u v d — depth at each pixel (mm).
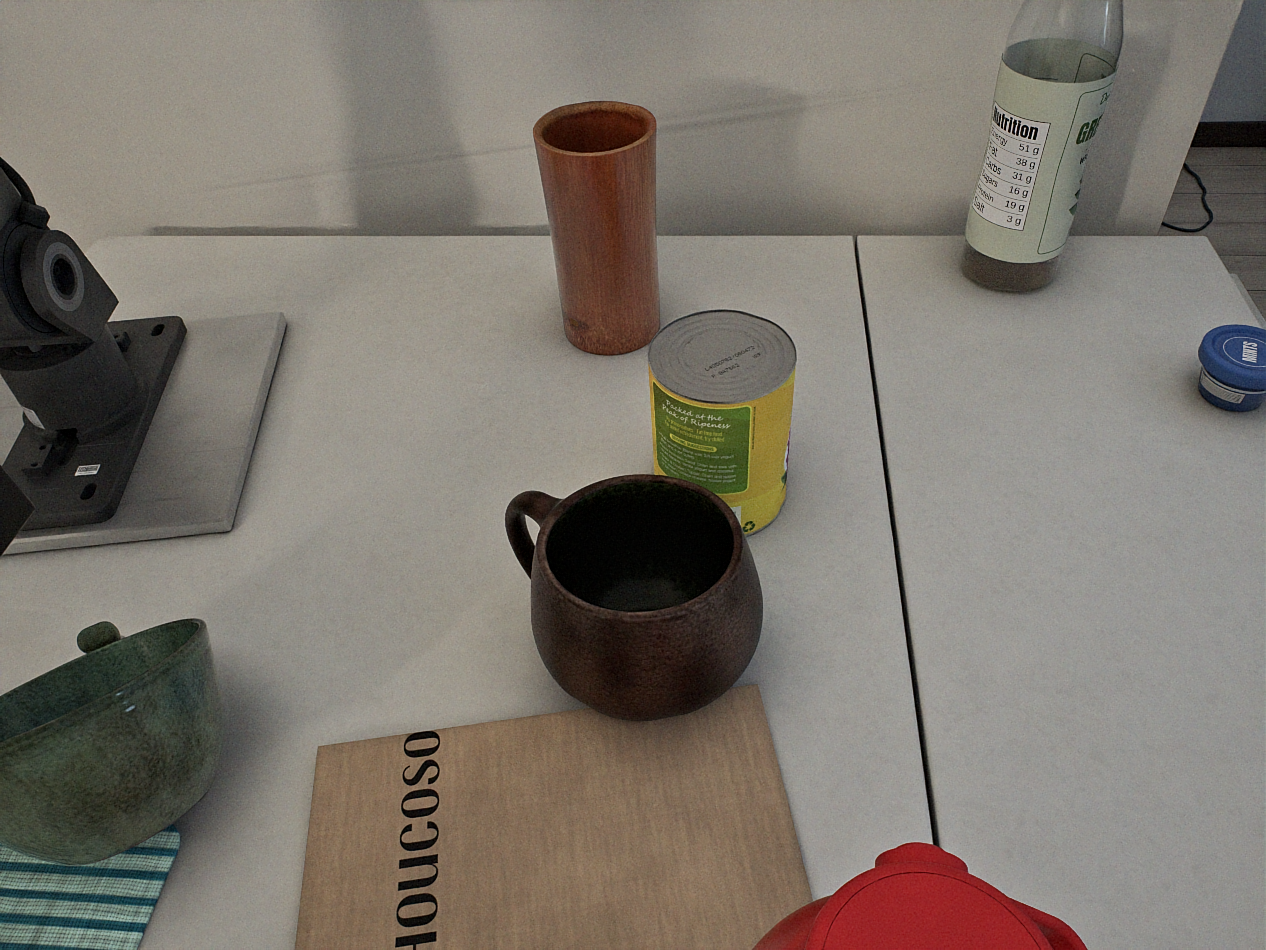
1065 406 607
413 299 725
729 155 758
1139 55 681
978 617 498
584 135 621
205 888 419
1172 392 612
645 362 658
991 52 687
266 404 647
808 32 688
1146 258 716
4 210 504
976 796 431
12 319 514
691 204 790
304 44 723
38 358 566
